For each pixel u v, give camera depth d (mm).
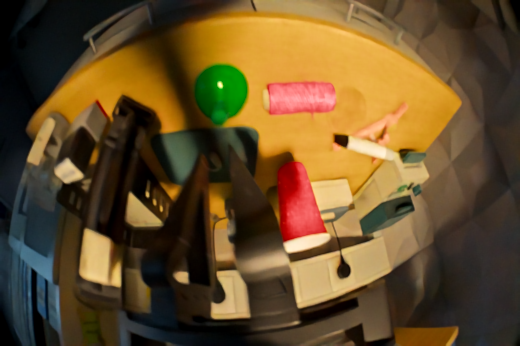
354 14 266
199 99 137
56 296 104
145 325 56
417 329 251
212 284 98
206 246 100
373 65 141
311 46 127
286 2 201
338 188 322
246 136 206
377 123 209
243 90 143
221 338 52
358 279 413
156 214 227
